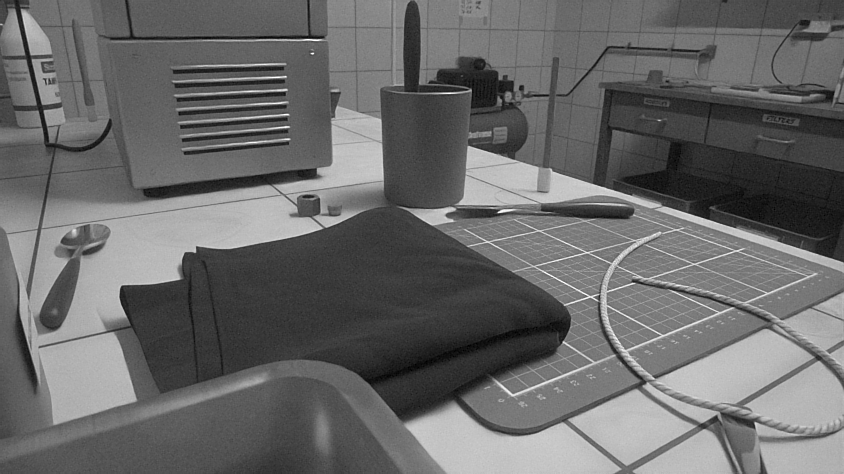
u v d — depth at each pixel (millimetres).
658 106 2023
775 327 293
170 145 485
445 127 456
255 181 561
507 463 199
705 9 2367
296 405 167
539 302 255
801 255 390
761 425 218
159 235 413
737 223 1883
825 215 1978
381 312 265
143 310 277
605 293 315
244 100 506
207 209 473
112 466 144
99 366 252
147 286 287
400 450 136
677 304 310
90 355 260
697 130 1905
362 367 210
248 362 233
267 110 519
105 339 274
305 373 166
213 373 226
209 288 293
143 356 260
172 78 469
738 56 2281
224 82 491
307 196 465
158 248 388
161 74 463
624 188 2278
